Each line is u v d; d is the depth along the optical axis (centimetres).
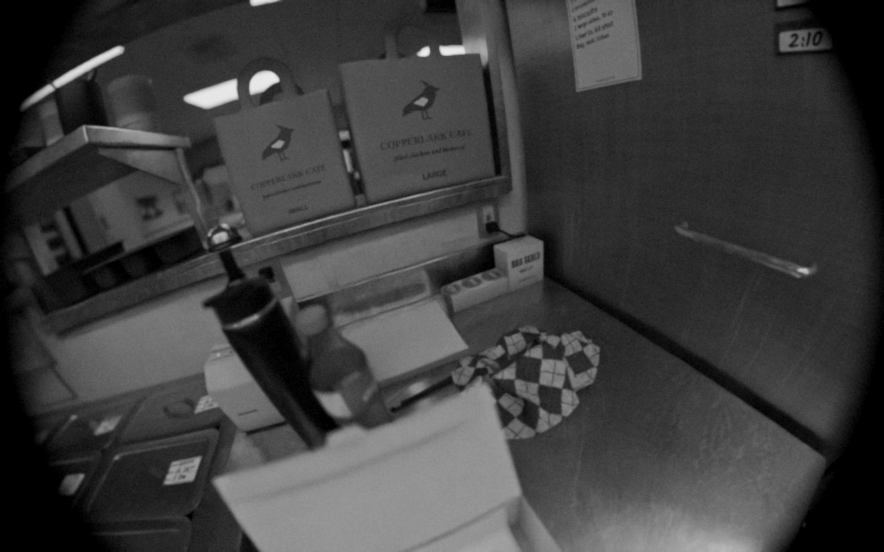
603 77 36.1
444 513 17.3
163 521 20.4
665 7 22.2
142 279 41.3
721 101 21.6
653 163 33.9
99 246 87.3
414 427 16.6
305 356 28.6
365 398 24.7
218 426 39.7
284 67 42.9
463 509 17.7
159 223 321.5
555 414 32.2
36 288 31.3
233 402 32.6
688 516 16.3
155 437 33.9
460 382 41.6
